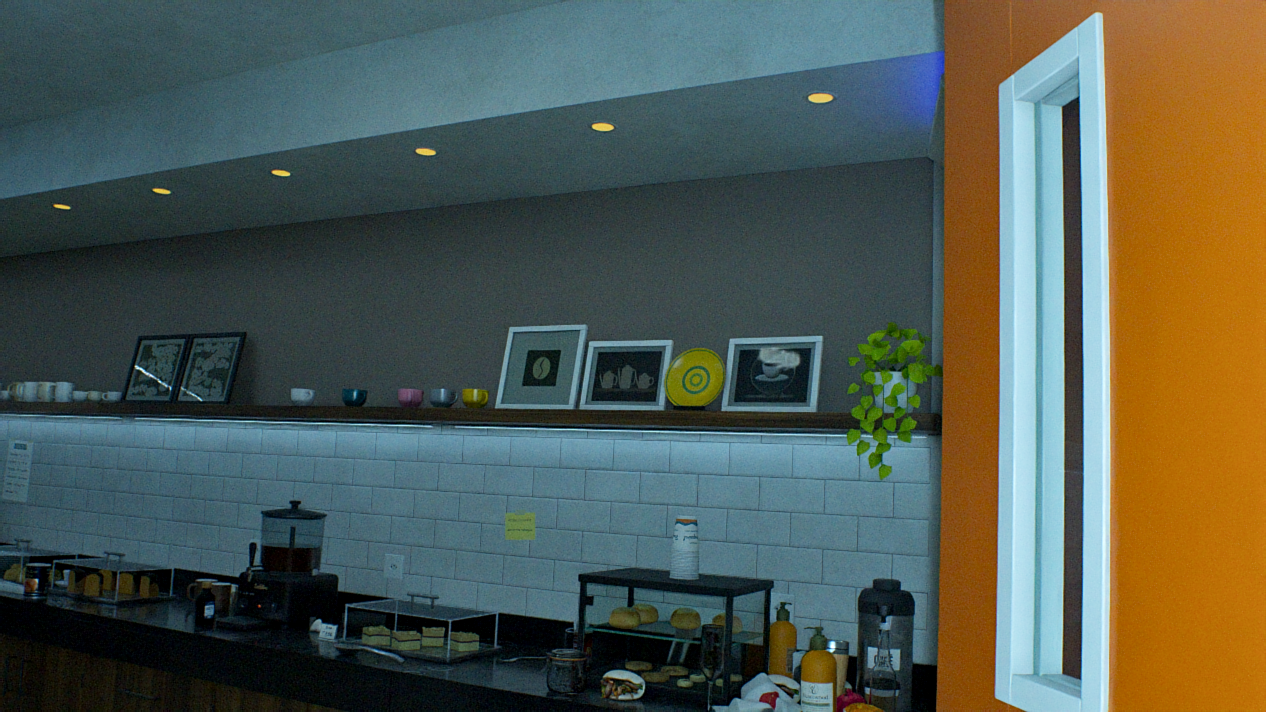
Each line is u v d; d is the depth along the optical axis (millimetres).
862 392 2619
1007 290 927
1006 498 904
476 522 3415
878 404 2697
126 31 2939
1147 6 748
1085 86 817
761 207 3075
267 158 3168
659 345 3092
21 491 4646
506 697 2522
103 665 3301
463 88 2775
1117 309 767
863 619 2450
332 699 2782
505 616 3286
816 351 2843
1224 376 646
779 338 2912
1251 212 630
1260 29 628
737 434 3018
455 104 2780
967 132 1040
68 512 4461
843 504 2843
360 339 3762
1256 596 604
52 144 3682
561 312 3362
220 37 2964
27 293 4827
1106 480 762
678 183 3219
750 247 3075
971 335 1005
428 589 3473
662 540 3088
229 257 4162
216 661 3011
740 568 2960
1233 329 641
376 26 2854
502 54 2726
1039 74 891
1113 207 780
